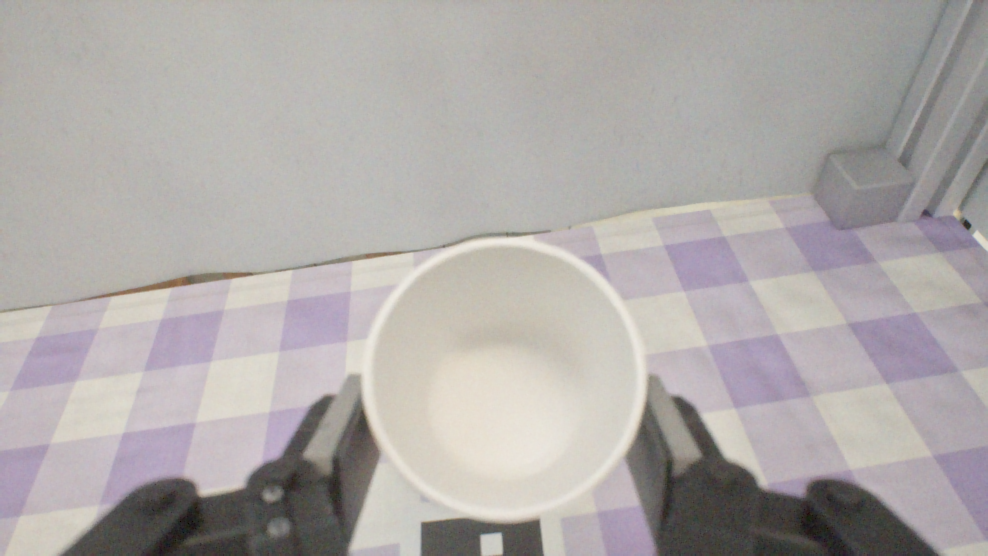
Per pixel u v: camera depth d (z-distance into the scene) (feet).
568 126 1.159
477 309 0.561
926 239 1.240
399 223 1.278
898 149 1.236
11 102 0.992
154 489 0.314
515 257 0.473
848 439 0.960
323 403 0.445
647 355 1.101
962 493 0.887
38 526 0.966
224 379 1.139
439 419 0.586
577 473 0.445
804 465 0.938
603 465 0.406
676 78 1.129
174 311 1.270
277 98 1.047
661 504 0.371
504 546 0.891
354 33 0.973
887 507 0.311
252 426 1.065
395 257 1.328
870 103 1.205
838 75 1.147
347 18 0.954
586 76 1.089
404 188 1.211
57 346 1.229
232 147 1.095
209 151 1.095
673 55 1.094
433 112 1.108
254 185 1.161
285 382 1.124
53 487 1.012
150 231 1.236
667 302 1.181
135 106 1.025
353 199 1.229
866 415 0.986
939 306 1.122
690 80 1.134
